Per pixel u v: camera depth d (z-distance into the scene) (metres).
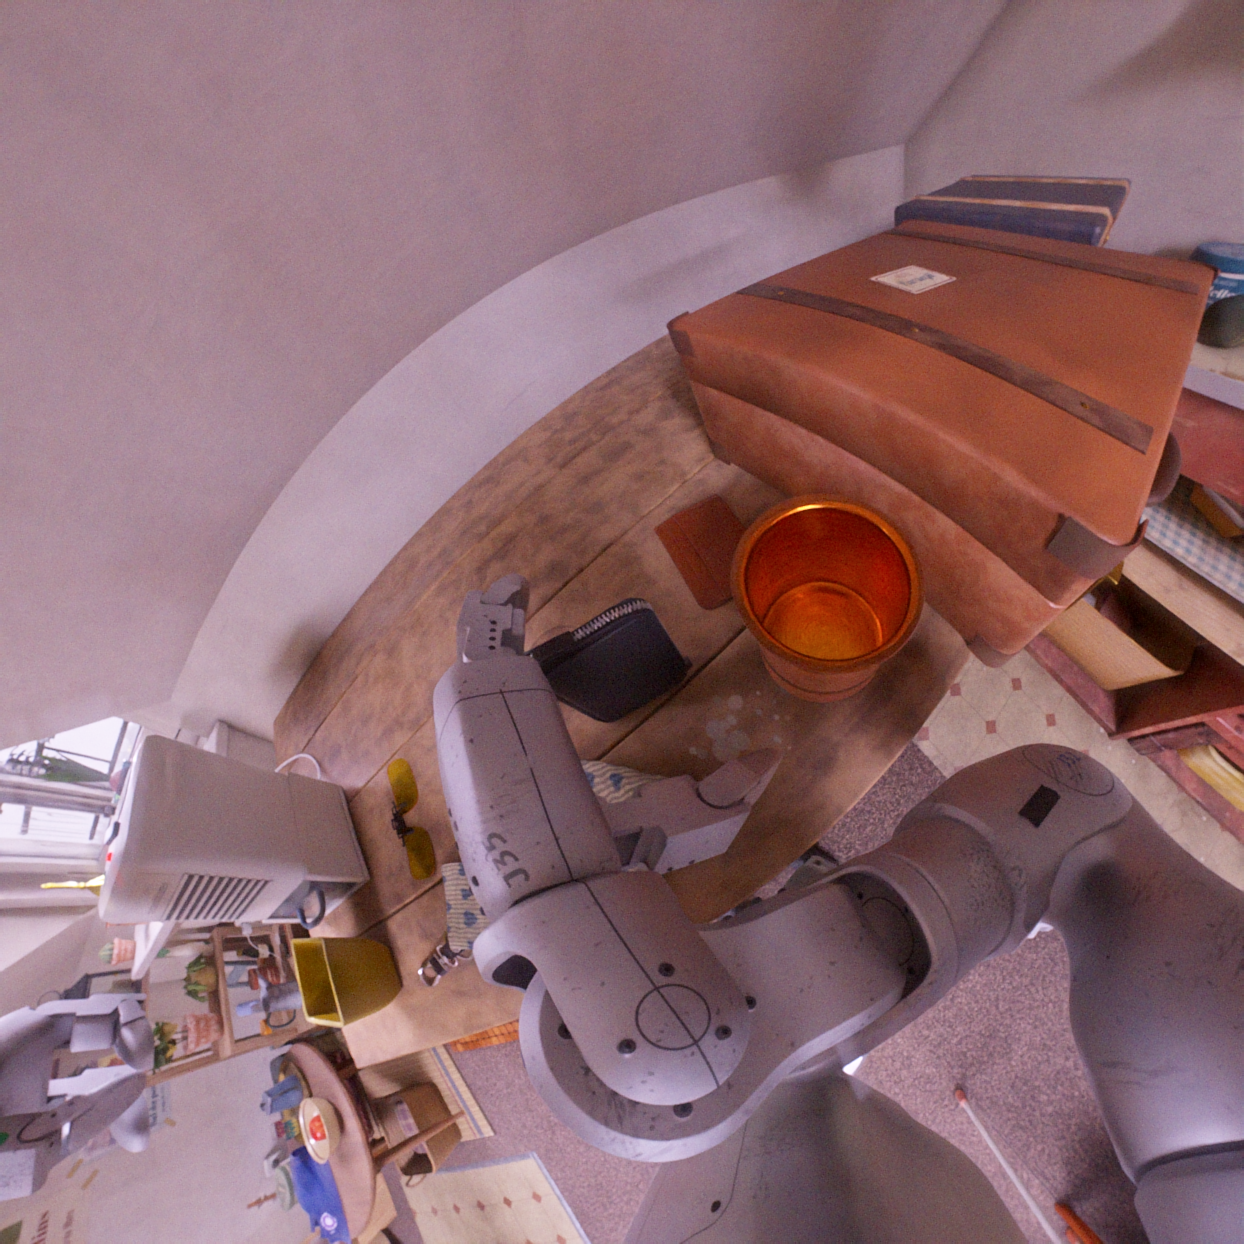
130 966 0.531
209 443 0.220
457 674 0.118
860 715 0.238
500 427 0.526
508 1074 0.755
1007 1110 0.288
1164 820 0.384
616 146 0.226
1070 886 0.062
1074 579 0.106
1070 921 0.057
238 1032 0.786
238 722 0.498
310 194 0.121
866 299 0.198
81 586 0.161
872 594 0.251
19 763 0.149
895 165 0.407
